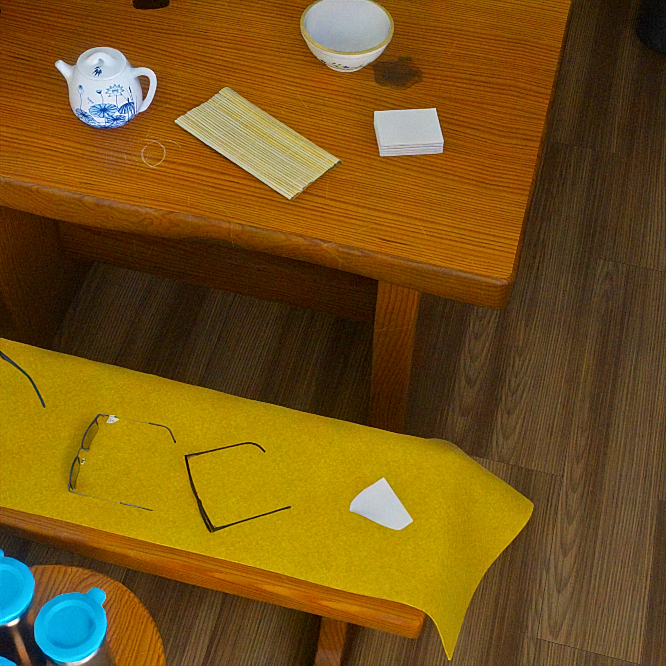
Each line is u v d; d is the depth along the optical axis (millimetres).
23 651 1592
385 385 2237
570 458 2489
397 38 2126
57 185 1880
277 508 1908
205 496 1915
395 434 2009
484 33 2144
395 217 1870
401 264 1823
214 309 2684
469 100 2037
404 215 1873
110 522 1881
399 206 1884
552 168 2993
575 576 2330
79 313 2661
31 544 2323
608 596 2308
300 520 1897
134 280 2724
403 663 2211
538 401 2571
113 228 1918
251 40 2106
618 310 2730
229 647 2215
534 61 2104
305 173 1905
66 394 2018
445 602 1863
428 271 1820
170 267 2490
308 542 1874
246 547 1865
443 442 2074
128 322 2652
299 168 1911
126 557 1864
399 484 1941
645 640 2258
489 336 2670
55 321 2594
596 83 3189
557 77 2085
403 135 1942
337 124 1989
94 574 1809
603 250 2837
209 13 2145
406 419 2426
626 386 2605
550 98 2049
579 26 3327
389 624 1814
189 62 2065
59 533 1870
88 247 2506
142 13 2137
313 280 2412
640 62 3247
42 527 1875
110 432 1979
